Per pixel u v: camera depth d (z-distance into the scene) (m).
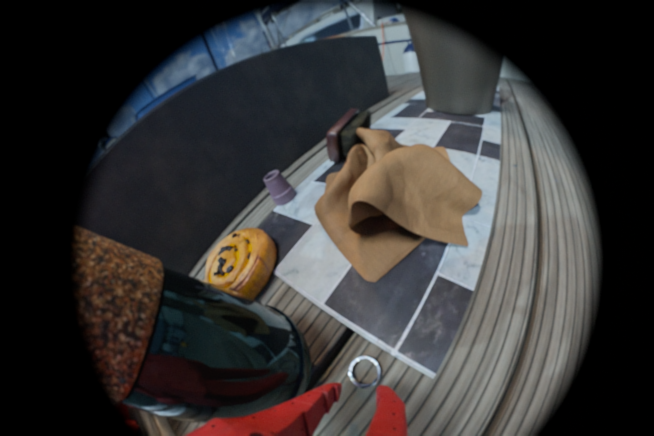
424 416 0.087
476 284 0.120
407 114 0.336
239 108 0.212
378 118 0.365
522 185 0.149
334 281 0.160
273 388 0.073
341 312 0.143
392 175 0.131
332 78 0.304
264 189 0.314
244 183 0.279
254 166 0.279
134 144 0.126
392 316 0.129
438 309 0.120
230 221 0.287
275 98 0.245
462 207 0.145
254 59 0.181
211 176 0.230
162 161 0.165
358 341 0.129
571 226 0.103
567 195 0.118
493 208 0.146
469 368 0.093
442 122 0.274
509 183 0.156
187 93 0.145
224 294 0.075
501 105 0.283
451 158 0.205
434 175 0.137
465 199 0.138
